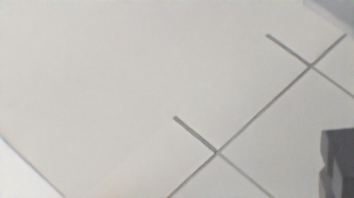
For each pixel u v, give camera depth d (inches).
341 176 5.67
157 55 28.48
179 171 26.00
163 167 26.12
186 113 27.01
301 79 27.27
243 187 25.54
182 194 25.60
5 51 29.13
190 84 27.79
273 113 26.73
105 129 27.22
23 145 27.19
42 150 27.04
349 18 27.76
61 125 27.44
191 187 25.70
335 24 28.09
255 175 25.71
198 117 26.90
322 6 28.10
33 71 28.60
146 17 29.32
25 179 7.46
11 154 7.60
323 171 6.39
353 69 27.28
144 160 26.30
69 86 28.17
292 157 25.90
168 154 26.33
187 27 28.95
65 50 28.92
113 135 27.08
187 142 26.48
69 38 29.16
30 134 27.37
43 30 29.43
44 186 7.41
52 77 28.41
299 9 28.66
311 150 25.96
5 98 28.16
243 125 26.61
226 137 26.45
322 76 27.25
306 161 25.79
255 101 27.01
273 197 25.29
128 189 25.85
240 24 28.82
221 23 28.91
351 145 5.93
